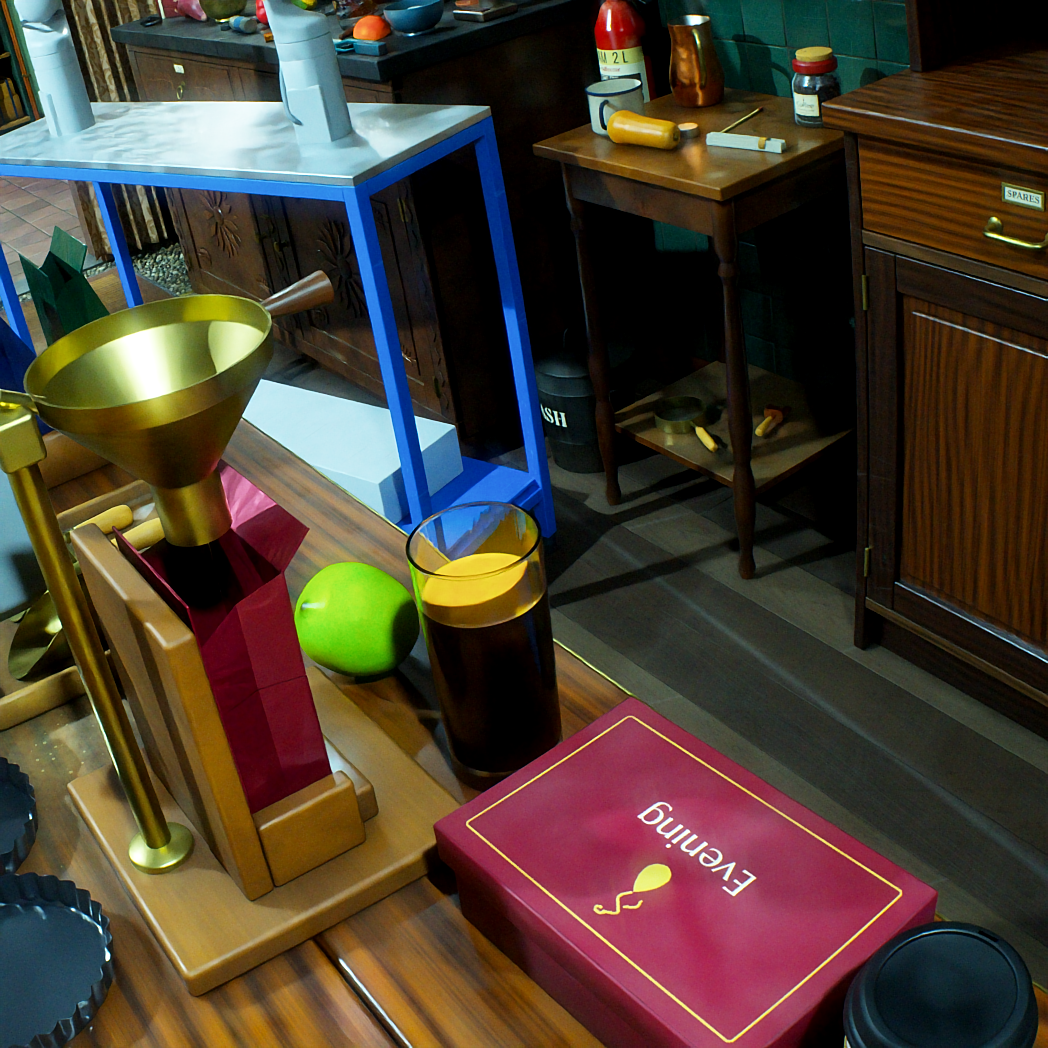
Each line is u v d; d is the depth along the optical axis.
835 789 1.658
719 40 2.256
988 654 1.624
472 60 2.441
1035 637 1.531
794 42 2.084
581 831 0.513
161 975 0.576
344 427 2.494
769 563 2.162
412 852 0.587
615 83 2.167
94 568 0.595
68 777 0.727
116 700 0.585
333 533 0.895
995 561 1.564
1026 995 0.329
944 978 0.349
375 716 0.711
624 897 0.474
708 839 0.488
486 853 0.517
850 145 1.555
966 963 0.350
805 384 2.402
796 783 1.693
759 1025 0.401
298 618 0.732
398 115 2.137
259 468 1.007
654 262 2.710
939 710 1.722
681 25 2.184
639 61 2.362
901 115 1.434
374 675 0.744
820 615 1.998
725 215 1.853
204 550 0.639
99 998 0.565
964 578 1.631
